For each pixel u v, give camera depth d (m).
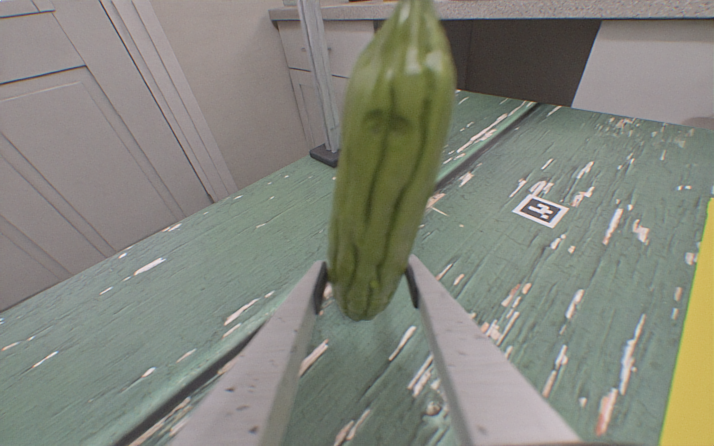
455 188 0.358
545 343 0.206
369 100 0.067
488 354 0.078
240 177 1.301
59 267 0.981
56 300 0.288
